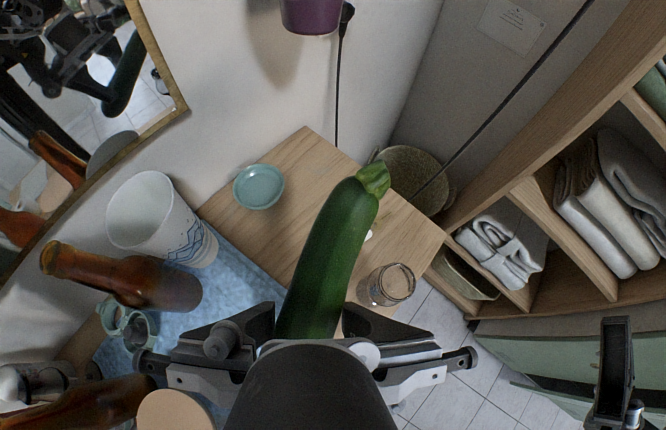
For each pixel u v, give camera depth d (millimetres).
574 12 305
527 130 536
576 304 492
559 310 544
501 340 767
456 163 934
